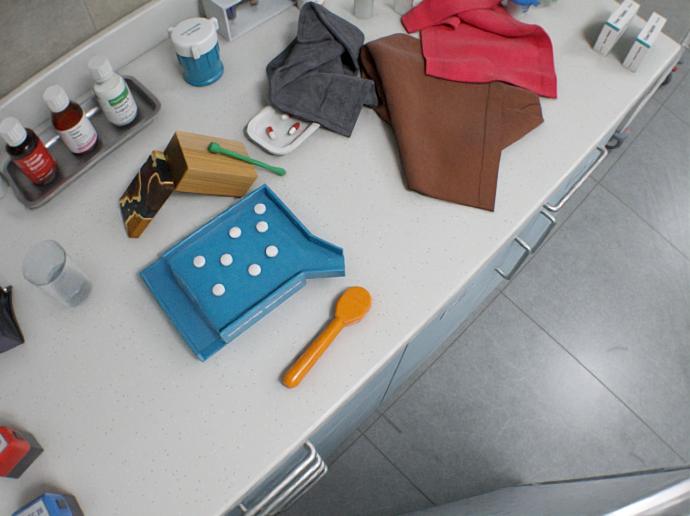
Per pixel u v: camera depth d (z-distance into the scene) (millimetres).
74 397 509
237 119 671
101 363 526
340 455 1326
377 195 618
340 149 648
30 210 612
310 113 645
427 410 1377
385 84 645
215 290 538
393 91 640
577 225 1631
